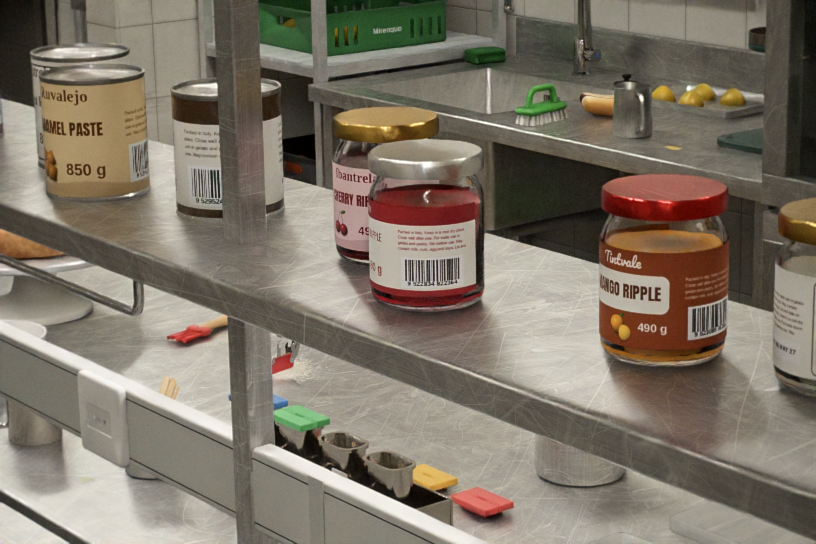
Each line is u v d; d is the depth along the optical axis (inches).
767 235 154.28
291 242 70.95
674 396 54.12
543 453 95.21
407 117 67.51
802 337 53.45
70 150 77.08
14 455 100.24
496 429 102.59
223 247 70.45
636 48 202.51
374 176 66.56
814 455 49.62
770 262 154.53
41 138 83.26
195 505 93.37
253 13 69.24
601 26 207.25
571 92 199.78
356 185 66.89
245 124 69.92
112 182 77.48
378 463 87.82
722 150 167.25
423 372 58.27
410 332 60.24
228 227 71.21
